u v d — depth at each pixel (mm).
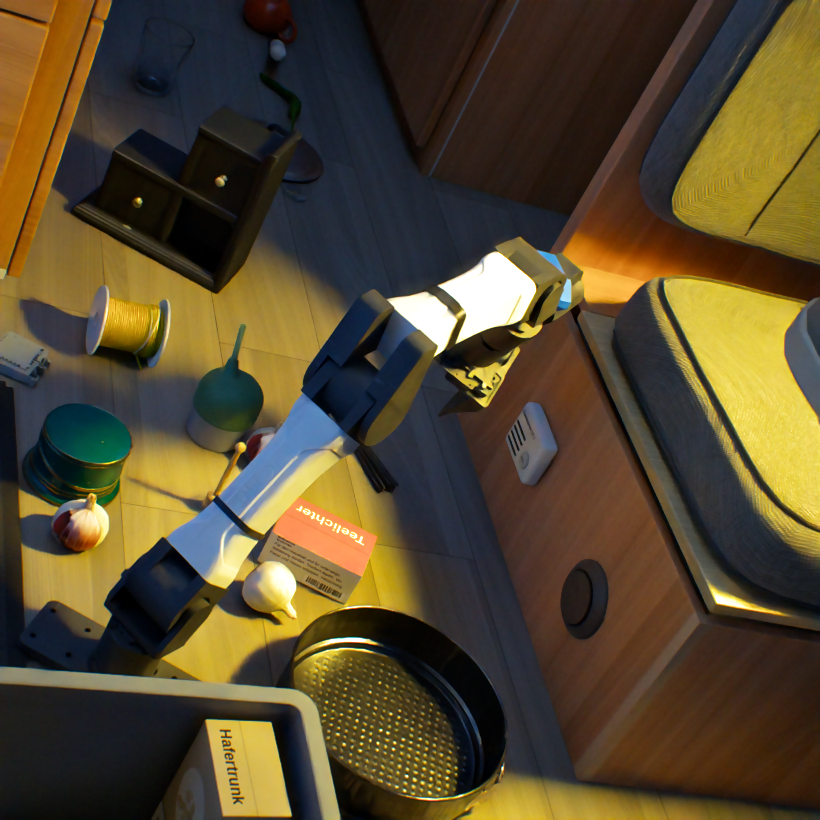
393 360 1409
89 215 2084
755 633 1550
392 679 1657
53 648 1480
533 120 2614
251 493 1432
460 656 1653
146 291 2025
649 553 1622
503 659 1765
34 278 1944
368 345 1448
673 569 1577
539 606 1808
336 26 2975
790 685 1624
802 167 1805
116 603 1457
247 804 1202
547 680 1760
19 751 1231
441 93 2574
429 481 1968
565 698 1718
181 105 2462
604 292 1918
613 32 2531
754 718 1653
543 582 1810
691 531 1583
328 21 2977
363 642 1668
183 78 2536
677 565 1580
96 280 1997
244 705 1261
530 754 1666
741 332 1745
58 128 1682
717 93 1723
